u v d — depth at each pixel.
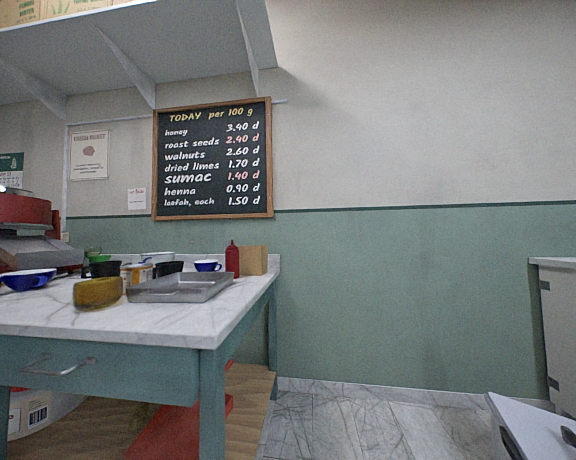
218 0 0.621
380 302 0.762
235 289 0.498
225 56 0.813
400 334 0.747
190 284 0.551
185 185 0.890
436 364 0.725
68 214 0.988
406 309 0.748
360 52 0.822
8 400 0.382
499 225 0.719
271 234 0.836
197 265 0.671
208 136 0.886
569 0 0.723
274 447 0.580
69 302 0.413
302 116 0.843
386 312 0.757
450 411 0.690
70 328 0.298
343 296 0.783
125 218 0.940
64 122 1.020
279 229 0.833
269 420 0.666
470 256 0.727
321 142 0.826
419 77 0.784
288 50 0.867
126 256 0.911
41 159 1.029
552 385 0.655
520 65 0.735
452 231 0.739
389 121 0.791
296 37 0.865
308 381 0.781
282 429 0.634
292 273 0.816
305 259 0.811
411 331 0.742
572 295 0.599
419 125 0.775
